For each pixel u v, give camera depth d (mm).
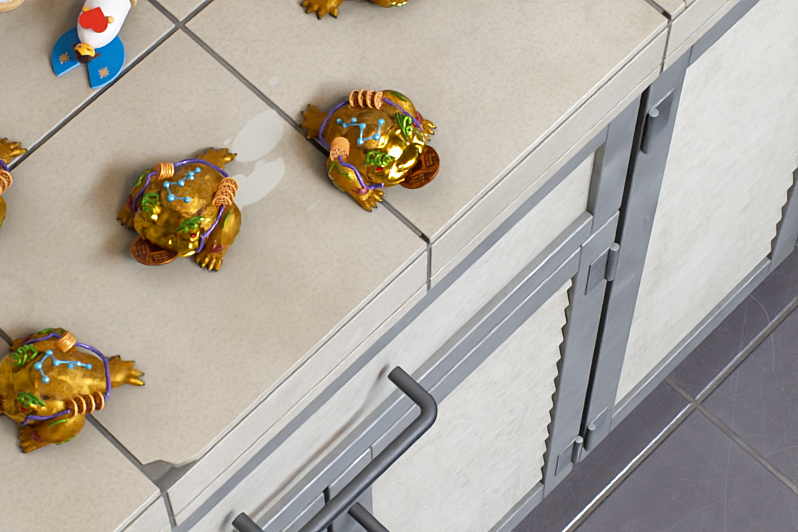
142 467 1246
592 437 1970
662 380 2183
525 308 1562
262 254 1298
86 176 1319
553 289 1583
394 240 1301
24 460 1246
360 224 1306
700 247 1847
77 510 1234
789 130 1814
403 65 1349
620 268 1684
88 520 1232
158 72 1347
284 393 1284
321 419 1409
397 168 1298
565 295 1642
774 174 1874
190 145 1327
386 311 1324
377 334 1339
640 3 1367
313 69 1348
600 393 1910
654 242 1732
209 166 1304
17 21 1362
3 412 1242
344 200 1312
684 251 1829
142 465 1246
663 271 1805
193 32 1359
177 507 1276
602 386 1898
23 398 1232
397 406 1487
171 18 1364
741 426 2163
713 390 2179
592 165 1483
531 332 1635
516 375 1686
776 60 1649
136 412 1258
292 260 1296
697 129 1602
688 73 1501
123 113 1336
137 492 1238
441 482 1725
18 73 1347
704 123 1605
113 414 1257
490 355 1593
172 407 1259
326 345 1285
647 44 1364
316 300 1286
